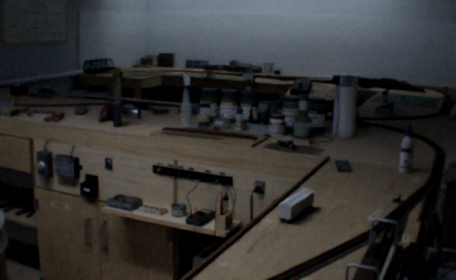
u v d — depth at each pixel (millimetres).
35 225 2722
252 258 1137
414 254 1018
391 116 3000
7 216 2822
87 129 2452
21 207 2974
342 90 2332
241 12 5356
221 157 2191
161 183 2333
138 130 2430
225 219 2071
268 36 5262
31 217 2830
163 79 4859
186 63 5630
